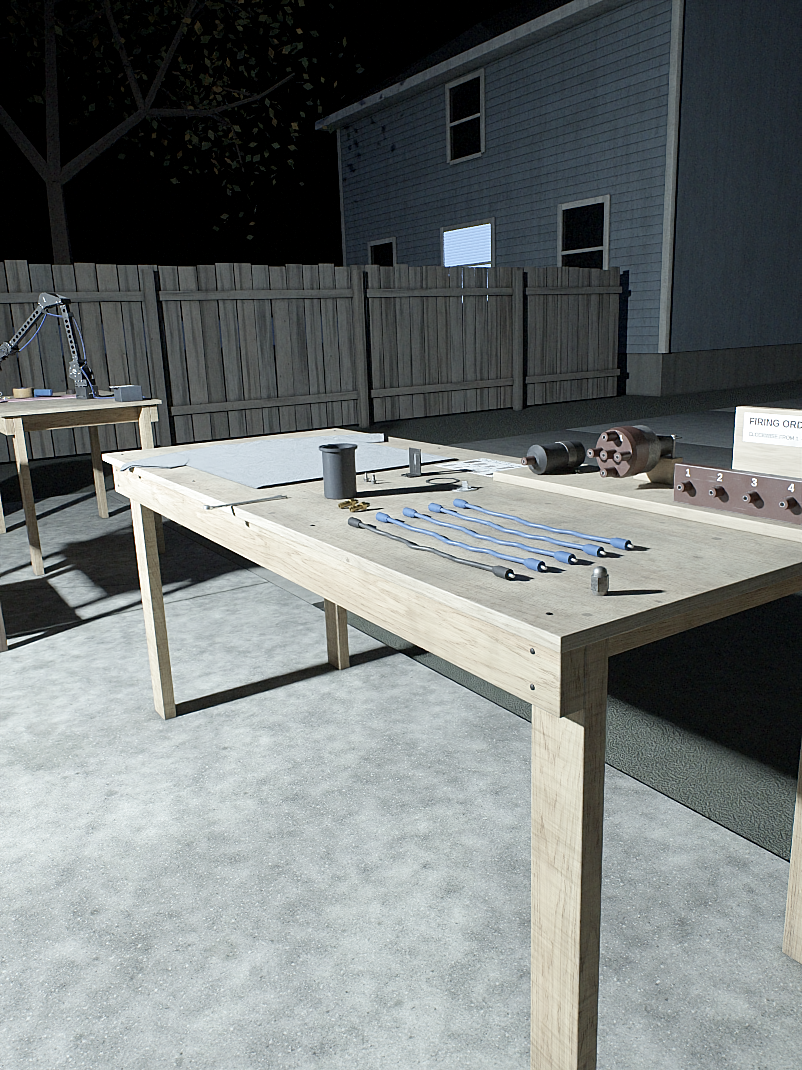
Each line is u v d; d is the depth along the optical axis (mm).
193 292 8518
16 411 3870
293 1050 1337
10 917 1670
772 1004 1391
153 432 8609
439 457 2038
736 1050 1307
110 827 1964
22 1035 1386
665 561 1122
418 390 10263
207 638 3155
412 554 1203
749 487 1267
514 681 978
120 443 8445
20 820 2006
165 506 2005
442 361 10437
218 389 8905
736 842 1820
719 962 1485
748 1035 1333
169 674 2478
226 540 1697
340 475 1594
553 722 990
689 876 1716
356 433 2599
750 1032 1339
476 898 1674
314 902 1680
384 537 1305
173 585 3837
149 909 1678
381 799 2037
